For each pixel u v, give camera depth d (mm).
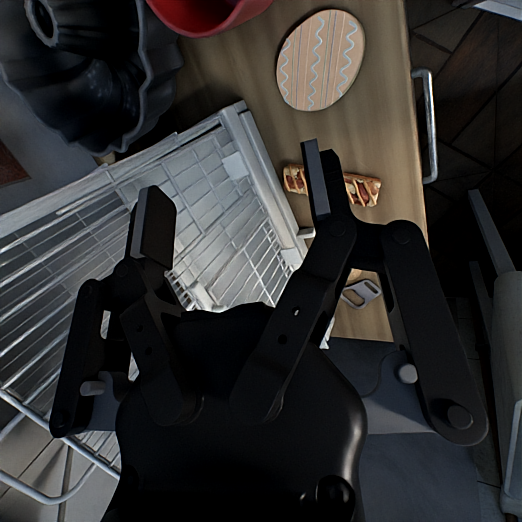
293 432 74
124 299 108
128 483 84
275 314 81
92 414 102
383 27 232
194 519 63
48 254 153
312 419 73
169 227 138
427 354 69
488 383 882
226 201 414
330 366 79
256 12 229
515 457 651
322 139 308
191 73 327
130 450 86
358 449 70
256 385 73
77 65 380
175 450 82
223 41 291
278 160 347
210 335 92
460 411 62
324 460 69
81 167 495
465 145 946
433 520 710
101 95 391
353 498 67
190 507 69
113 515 68
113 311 126
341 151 307
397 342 87
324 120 296
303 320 78
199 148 378
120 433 90
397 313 79
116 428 91
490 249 744
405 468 817
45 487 422
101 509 486
